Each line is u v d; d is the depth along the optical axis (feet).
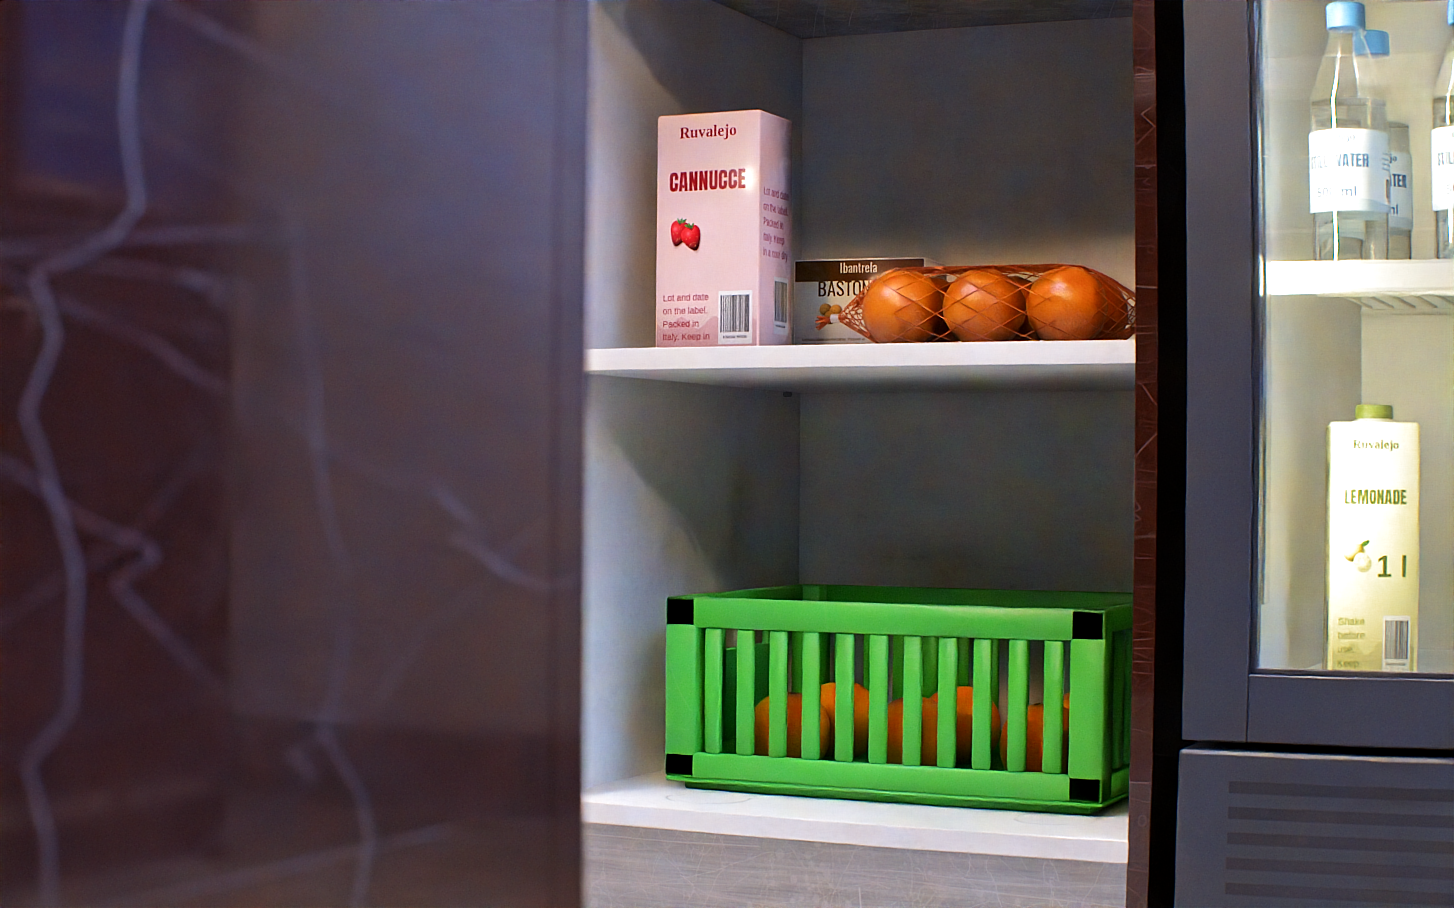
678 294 6.575
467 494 1.608
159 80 1.297
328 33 1.449
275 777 1.404
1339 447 5.780
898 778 6.281
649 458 6.940
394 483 1.525
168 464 1.311
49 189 1.213
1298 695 5.338
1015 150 7.611
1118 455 7.446
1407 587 5.741
